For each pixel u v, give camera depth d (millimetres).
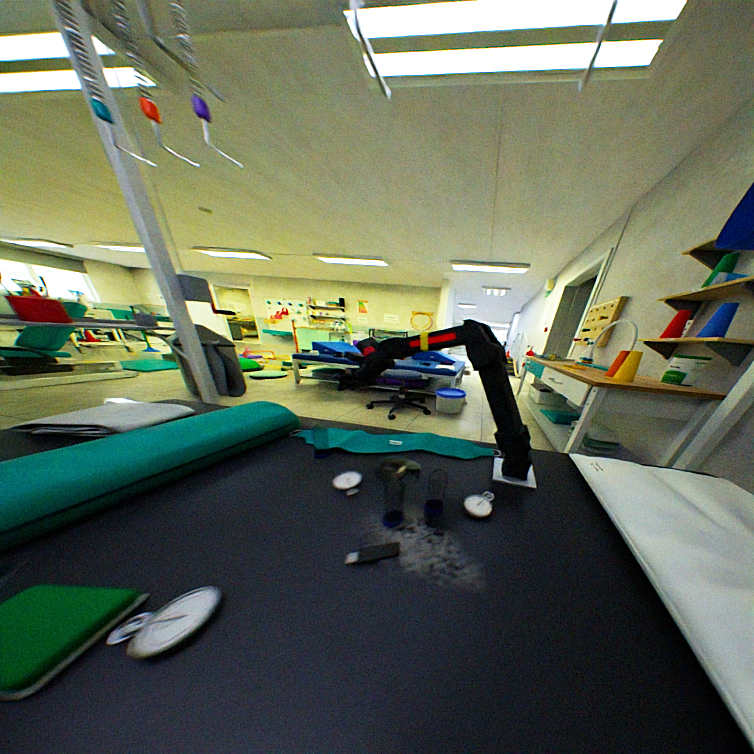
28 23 870
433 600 244
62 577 235
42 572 238
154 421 544
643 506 337
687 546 271
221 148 1497
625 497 365
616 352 1515
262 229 2767
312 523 326
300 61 960
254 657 191
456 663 198
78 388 1844
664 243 1276
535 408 1801
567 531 351
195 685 174
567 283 2837
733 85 907
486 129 1192
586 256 2411
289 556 277
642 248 1468
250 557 271
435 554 296
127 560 256
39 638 177
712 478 452
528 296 5230
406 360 2765
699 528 300
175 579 241
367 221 2320
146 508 326
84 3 837
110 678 173
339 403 2055
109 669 177
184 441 402
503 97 1029
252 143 1430
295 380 2588
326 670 187
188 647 193
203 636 201
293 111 1189
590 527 363
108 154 623
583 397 912
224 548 279
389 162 1486
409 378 1777
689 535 284
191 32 895
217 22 857
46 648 172
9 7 837
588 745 163
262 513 335
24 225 3430
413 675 189
